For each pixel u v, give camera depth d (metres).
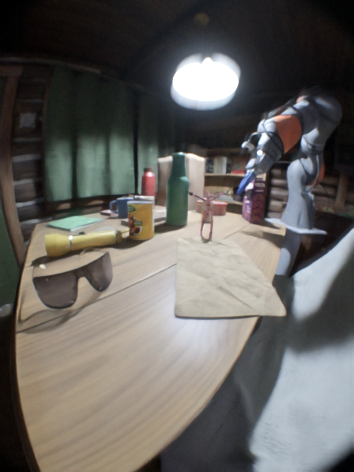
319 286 0.460
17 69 0.351
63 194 0.968
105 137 1.065
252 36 0.409
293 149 1.118
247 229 0.549
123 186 1.338
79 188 1.019
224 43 0.554
